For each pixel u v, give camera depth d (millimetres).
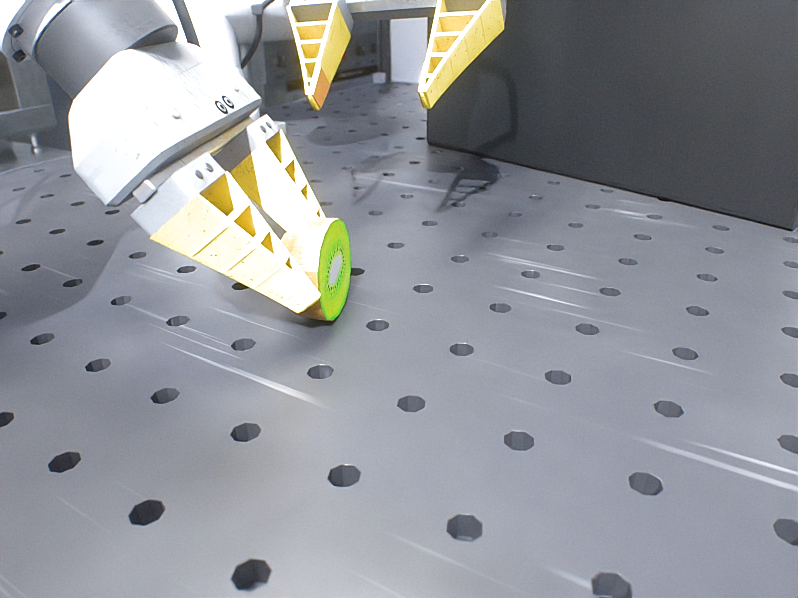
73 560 191
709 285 367
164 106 251
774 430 245
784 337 311
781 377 282
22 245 439
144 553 194
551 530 202
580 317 333
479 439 244
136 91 239
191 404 266
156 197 242
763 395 266
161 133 238
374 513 210
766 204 453
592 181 561
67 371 290
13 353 304
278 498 216
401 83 1175
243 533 202
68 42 252
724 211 479
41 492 218
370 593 181
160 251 424
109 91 237
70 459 240
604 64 512
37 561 190
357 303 351
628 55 494
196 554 194
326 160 645
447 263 400
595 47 513
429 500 215
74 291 369
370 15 423
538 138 586
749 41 424
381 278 380
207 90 295
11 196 551
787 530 205
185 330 325
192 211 246
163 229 249
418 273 386
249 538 200
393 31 1161
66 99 2229
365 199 523
